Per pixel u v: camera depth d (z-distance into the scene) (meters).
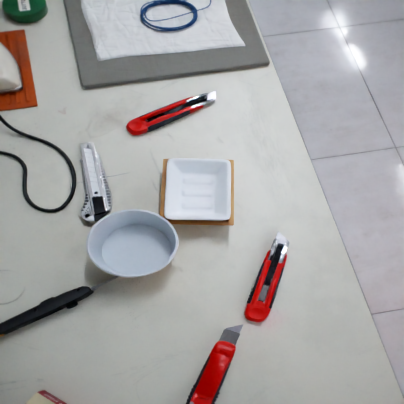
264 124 0.827
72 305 0.693
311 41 1.869
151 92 0.847
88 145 0.798
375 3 1.942
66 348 0.690
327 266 0.739
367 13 1.923
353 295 0.724
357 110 1.760
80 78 0.846
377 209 1.621
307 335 0.702
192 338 0.698
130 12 0.895
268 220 0.765
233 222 0.724
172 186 0.737
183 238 0.752
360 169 1.674
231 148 0.810
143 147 0.808
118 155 0.802
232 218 0.726
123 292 0.720
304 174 0.794
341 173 1.667
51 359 0.685
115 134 0.816
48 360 0.684
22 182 0.782
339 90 1.790
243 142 0.814
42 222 0.758
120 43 0.869
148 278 0.728
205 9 0.899
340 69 1.824
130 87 0.850
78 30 0.879
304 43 1.865
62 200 0.772
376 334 0.703
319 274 0.734
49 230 0.753
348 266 0.739
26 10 0.880
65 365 0.682
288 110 0.838
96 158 0.786
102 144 0.809
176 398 0.668
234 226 0.760
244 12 0.899
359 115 1.752
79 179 0.785
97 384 0.674
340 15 1.917
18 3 0.885
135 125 0.808
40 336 0.696
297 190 0.784
